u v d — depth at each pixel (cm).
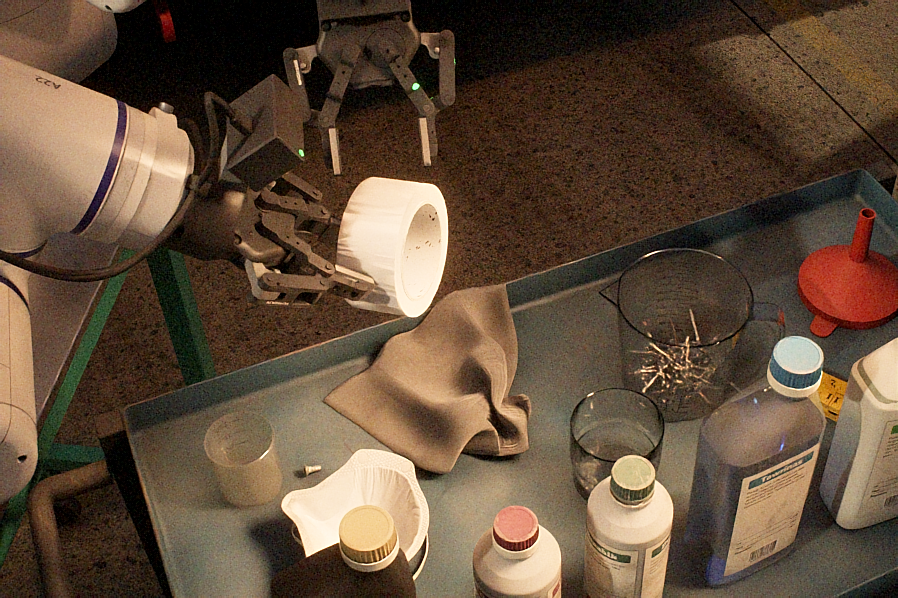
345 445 122.5
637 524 96.3
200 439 123.9
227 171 88.9
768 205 138.7
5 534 124.8
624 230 267.5
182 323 175.6
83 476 119.9
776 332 129.6
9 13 135.2
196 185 87.5
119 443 121.1
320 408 125.9
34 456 79.2
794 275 135.2
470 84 306.5
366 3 89.6
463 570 111.9
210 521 117.0
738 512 100.6
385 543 86.7
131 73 318.6
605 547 98.0
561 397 125.2
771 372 96.0
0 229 84.2
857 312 128.5
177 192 87.0
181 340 178.3
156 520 115.2
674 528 113.7
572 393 125.5
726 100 297.2
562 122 294.2
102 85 315.8
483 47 317.2
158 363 248.2
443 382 126.9
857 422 103.7
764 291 133.8
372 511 88.5
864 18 319.2
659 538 97.2
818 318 130.2
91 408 240.9
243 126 85.4
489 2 331.7
